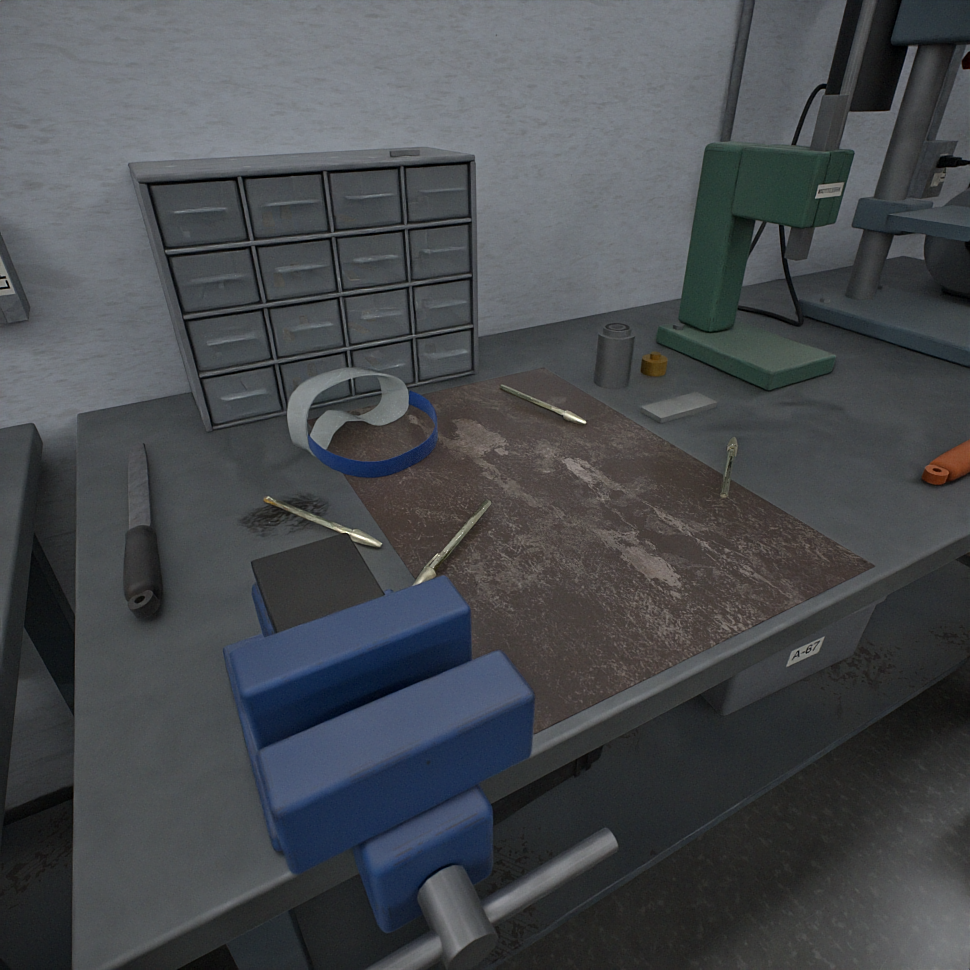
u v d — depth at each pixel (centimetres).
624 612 52.9
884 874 120.2
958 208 107.0
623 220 116.1
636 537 61.7
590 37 97.4
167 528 64.0
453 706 29.0
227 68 77.9
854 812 130.4
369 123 88.3
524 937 92.2
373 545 60.4
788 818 129.5
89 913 34.1
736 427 81.3
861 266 115.4
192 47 75.4
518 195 104.0
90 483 71.4
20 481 72.0
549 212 108.2
